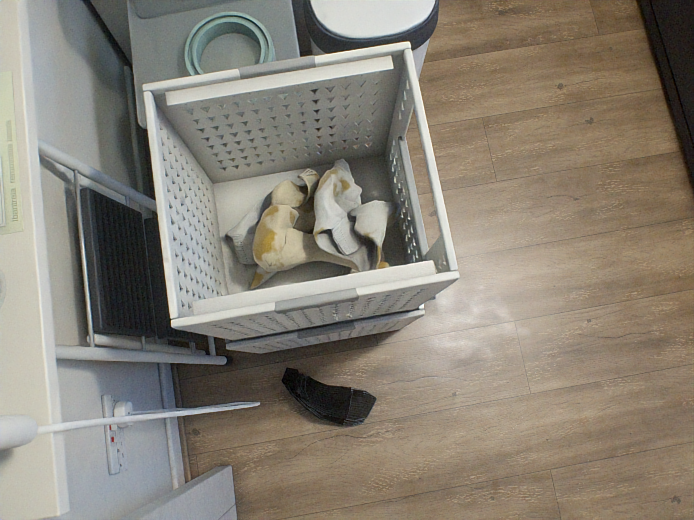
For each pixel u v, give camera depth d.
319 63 0.979
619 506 1.654
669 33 1.781
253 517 1.649
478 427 1.693
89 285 1.152
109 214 1.238
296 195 1.278
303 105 1.116
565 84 1.880
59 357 1.013
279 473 1.670
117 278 1.222
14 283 0.550
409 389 1.712
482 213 1.805
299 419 1.697
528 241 1.789
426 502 1.656
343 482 1.666
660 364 1.724
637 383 1.714
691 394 1.708
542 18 1.921
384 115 1.208
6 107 0.581
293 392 1.656
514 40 1.907
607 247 1.786
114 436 1.220
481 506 1.654
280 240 1.190
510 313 1.750
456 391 1.710
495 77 1.884
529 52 1.900
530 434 1.689
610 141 1.846
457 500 1.657
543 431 1.690
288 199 1.264
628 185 1.820
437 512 1.652
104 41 1.658
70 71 1.365
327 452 1.681
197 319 0.899
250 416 1.698
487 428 1.692
